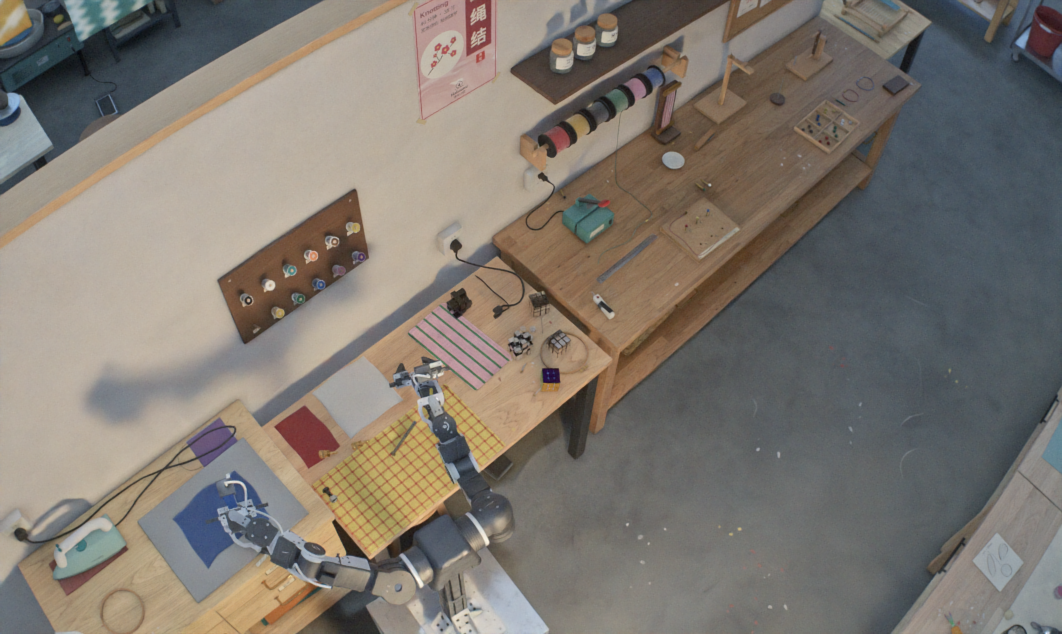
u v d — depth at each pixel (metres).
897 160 4.652
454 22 2.393
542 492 3.560
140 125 1.901
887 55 4.098
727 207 3.414
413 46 2.343
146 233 2.072
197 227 2.195
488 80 2.680
